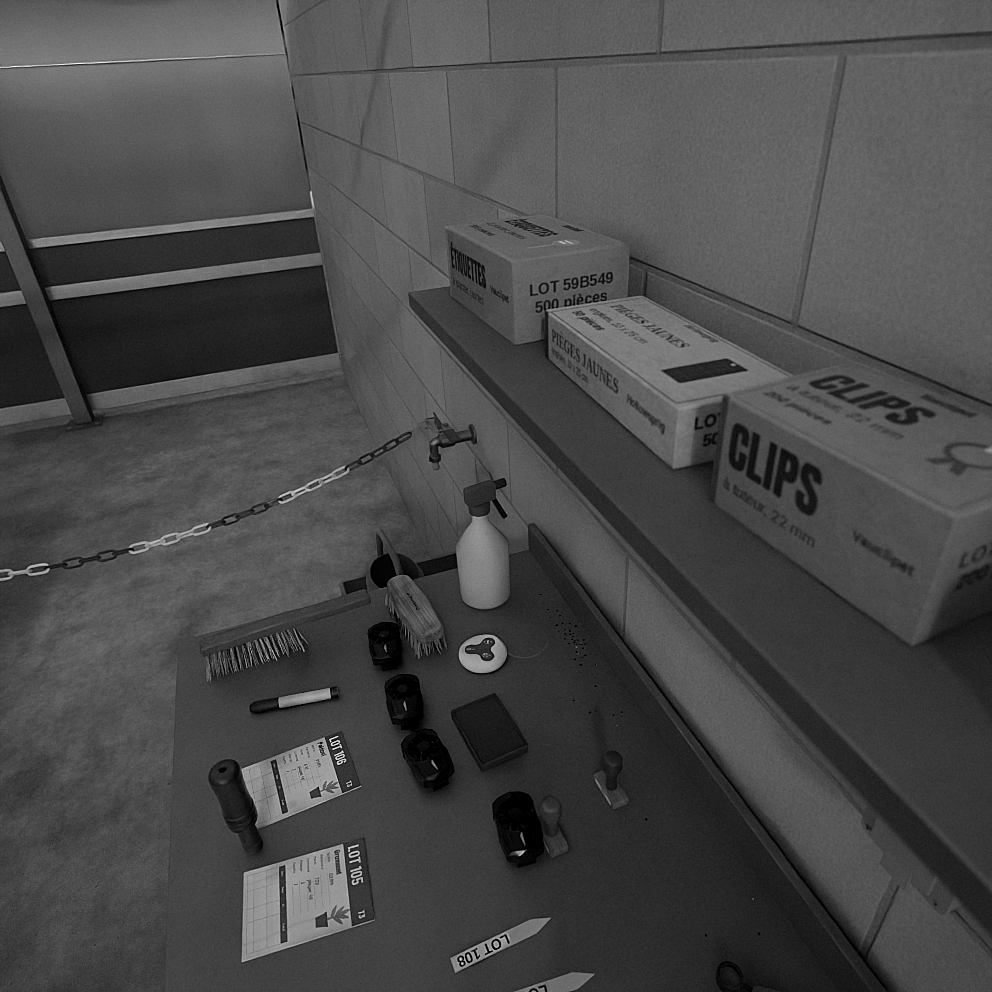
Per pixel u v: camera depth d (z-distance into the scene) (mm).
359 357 3528
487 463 1681
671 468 522
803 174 570
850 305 555
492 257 764
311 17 2633
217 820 924
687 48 670
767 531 433
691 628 914
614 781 912
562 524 1285
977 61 424
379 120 1953
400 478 3111
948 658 349
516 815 869
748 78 604
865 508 359
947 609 353
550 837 868
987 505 321
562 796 929
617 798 910
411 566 1821
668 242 770
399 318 2315
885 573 358
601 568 1157
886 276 517
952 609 355
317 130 3148
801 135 563
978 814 278
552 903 812
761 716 805
